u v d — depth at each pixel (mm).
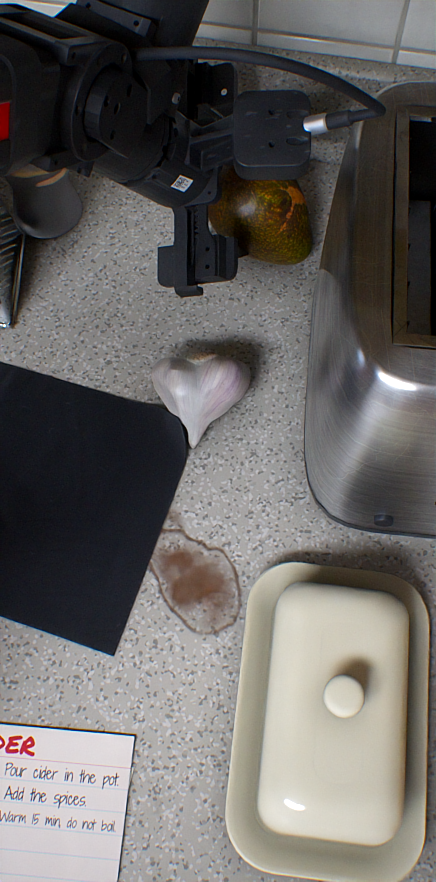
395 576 597
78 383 680
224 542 624
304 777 500
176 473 645
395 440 496
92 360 688
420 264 580
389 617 541
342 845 533
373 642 533
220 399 627
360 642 533
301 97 538
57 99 424
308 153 536
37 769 558
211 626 599
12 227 710
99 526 628
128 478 644
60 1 700
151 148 528
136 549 620
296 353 690
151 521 629
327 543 624
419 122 546
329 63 686
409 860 523
